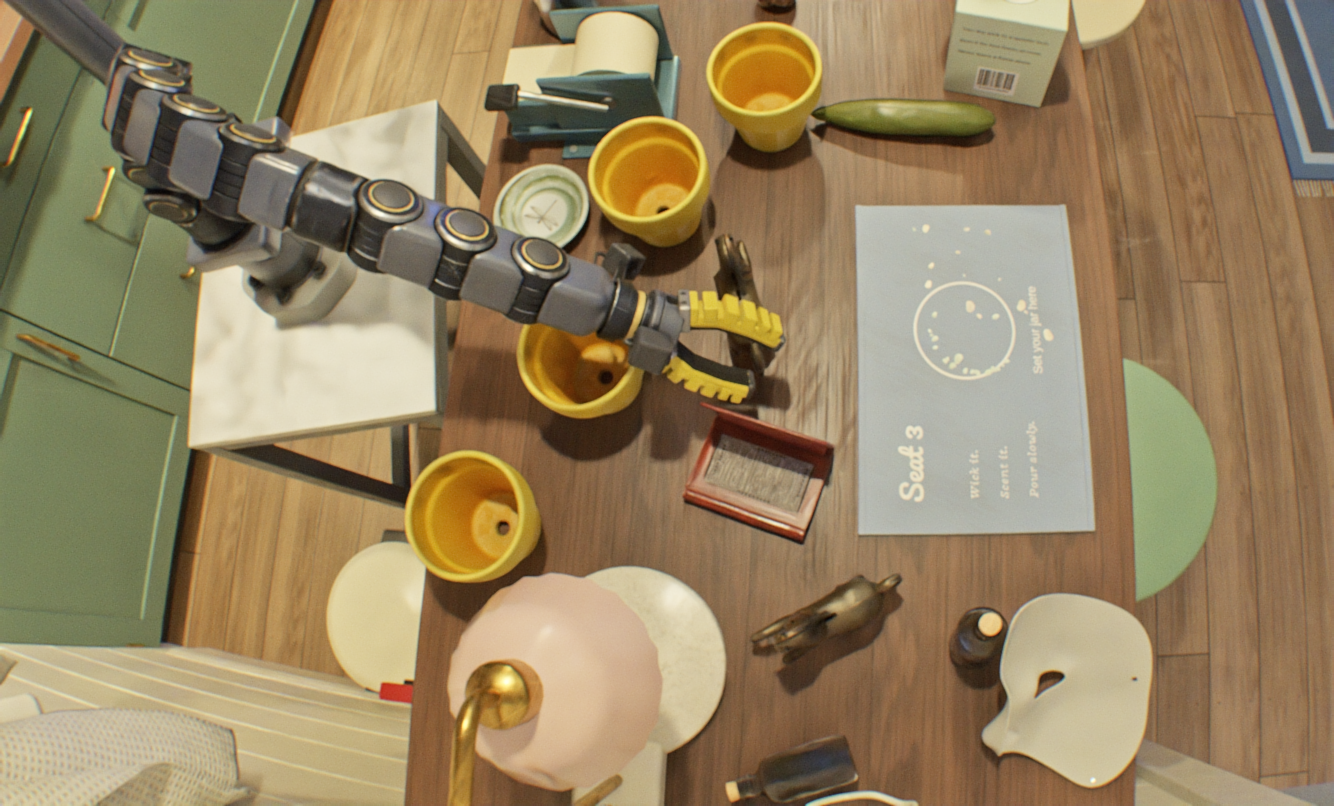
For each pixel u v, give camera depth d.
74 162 1.335
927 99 0.816
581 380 0.746
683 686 0.636
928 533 0.670
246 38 1.839
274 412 0.996
